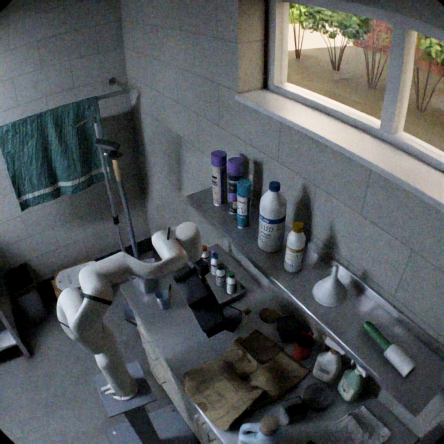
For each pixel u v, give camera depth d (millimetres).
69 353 2538
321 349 1566
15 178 2087
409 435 1171
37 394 2226
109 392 1419
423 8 670
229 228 1518
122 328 2744
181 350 1582
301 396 1388
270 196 1278
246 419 1317
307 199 1341
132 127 2732
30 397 2196
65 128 2135
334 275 1167
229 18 1322
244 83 1453
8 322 2226
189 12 1535
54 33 2033
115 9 2177
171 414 2177
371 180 1053
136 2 1959
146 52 2080
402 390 914
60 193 2339
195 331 1664
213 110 1677
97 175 2436
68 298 1099
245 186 1398
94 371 2429
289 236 1245
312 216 1350
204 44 1536
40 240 2742
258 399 1377
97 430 2060
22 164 2073
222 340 1623
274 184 1269
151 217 3144
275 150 1399
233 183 1502
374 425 1241
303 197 1356
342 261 1289
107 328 1358
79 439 1987
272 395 1358
